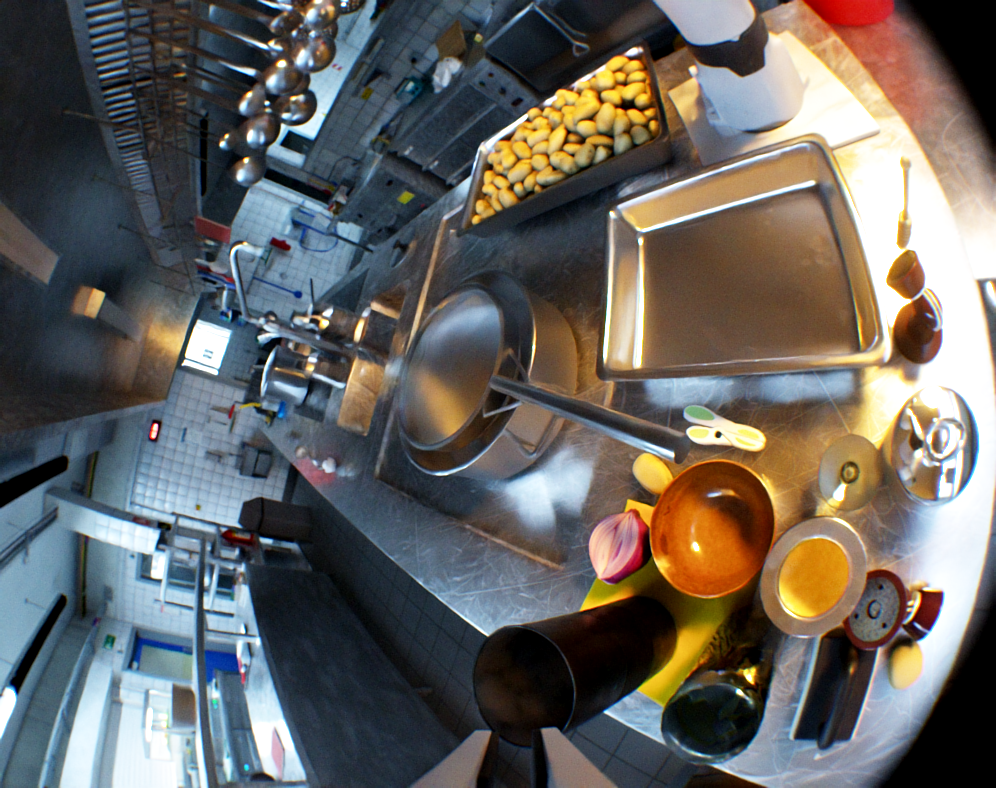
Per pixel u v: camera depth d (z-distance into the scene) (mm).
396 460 901
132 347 2894
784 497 215
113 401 2161
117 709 2116
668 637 239
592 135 489
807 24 151
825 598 127
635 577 321
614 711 260
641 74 412
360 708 1298
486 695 225
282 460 5114
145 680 2767
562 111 552
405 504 777
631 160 437
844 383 184
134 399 2755
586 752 815
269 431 2708
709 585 220
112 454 3905
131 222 1859
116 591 3684
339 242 5633
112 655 2850
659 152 398
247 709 2531
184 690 1040
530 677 254
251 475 4587
